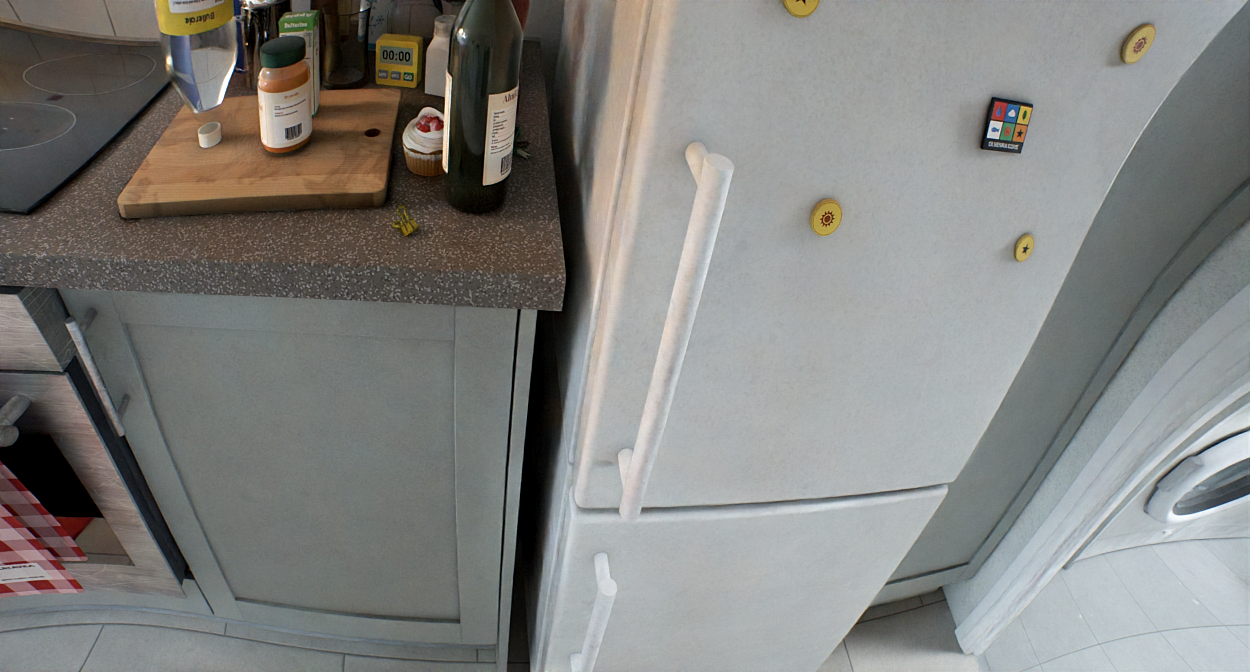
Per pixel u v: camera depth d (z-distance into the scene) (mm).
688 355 606
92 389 645
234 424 733
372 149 696
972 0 426
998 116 487
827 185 518
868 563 933
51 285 515
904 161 513
